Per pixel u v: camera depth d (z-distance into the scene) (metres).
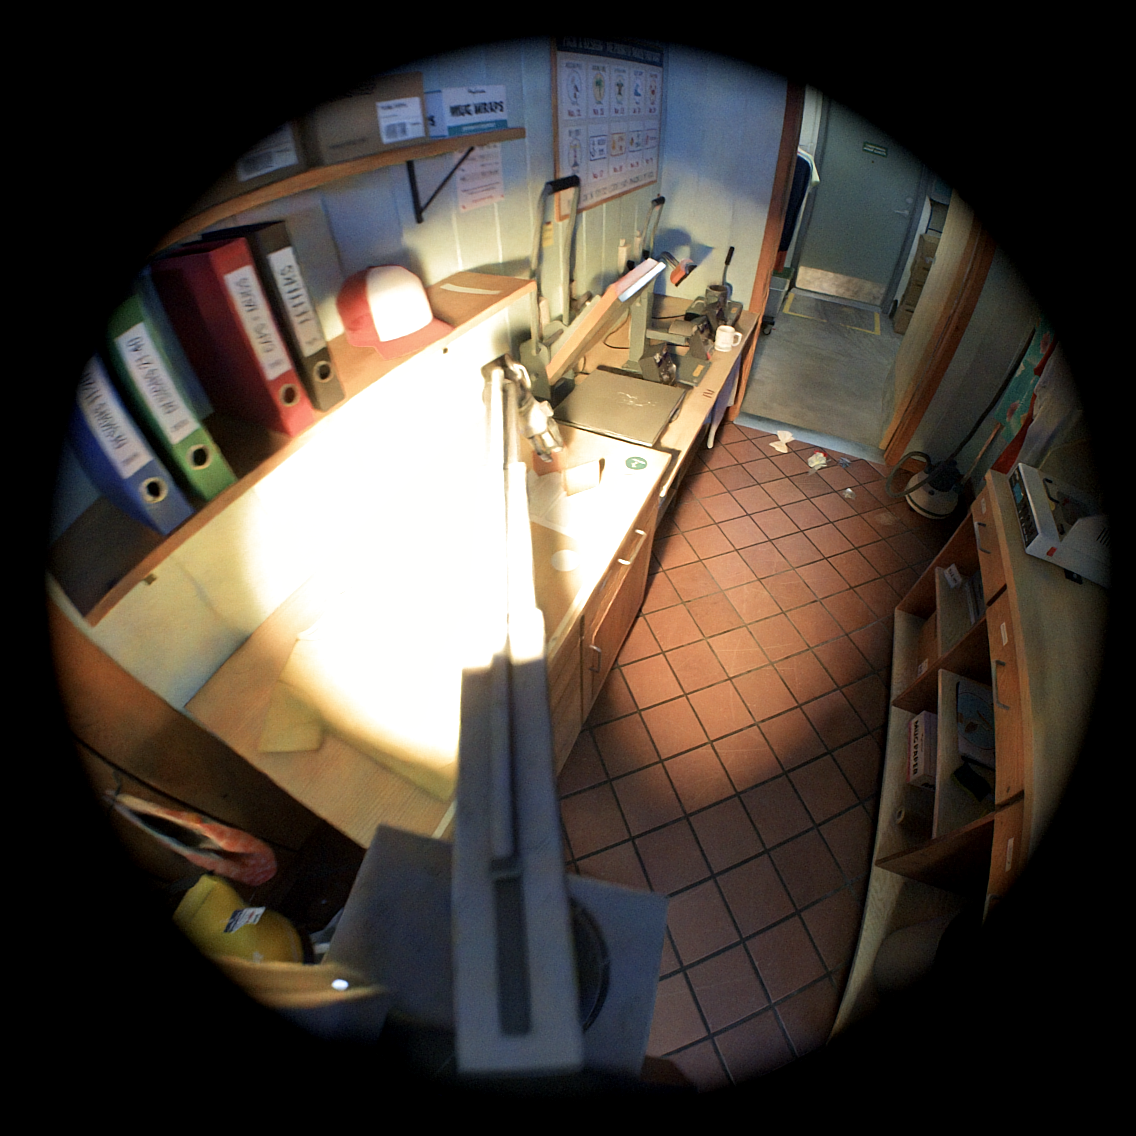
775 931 1.304
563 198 1.515
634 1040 0.392
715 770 1.640
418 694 0.913
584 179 1.586
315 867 1.424
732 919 1.335
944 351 2.209
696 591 2.163
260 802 1.176
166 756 0.876
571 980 0.318
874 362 3.733
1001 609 1.124
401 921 0.462
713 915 1.343
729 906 1.359
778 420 3.099
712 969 1.246
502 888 0.357
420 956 0.441
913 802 1.433
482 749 0.435
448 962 0.438
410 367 0.876
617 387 1.724
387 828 0.526
